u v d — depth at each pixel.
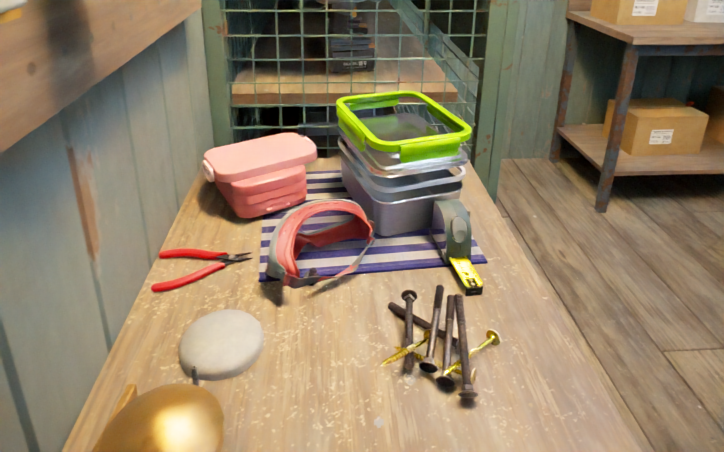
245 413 0.485
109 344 0.560
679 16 2.338
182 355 0.532
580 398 0.505
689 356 1.629
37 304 0.419
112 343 0.564
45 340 0.430
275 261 0.611
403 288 0.651
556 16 2.682
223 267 0.678
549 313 0.613
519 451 0.453
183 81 0.858
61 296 0.457
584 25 2.709
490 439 0.464
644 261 2.088
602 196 2.388
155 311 0.608
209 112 1.047
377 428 0.472
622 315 1.796
